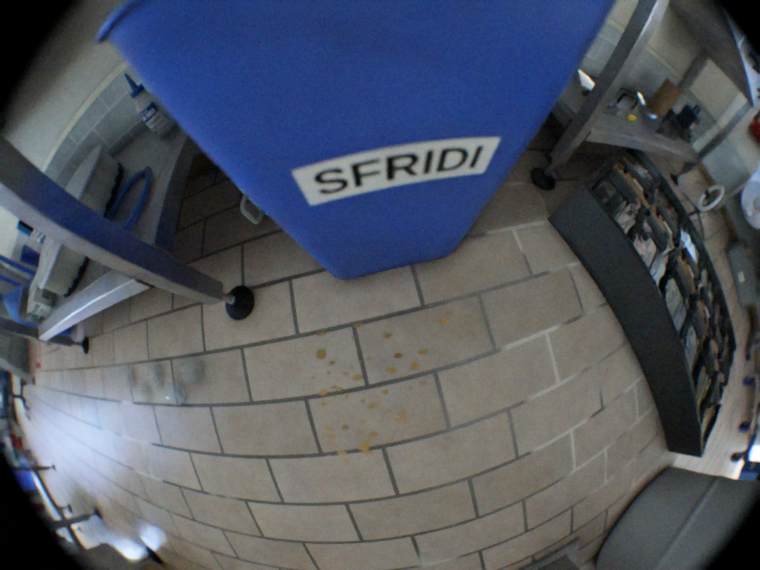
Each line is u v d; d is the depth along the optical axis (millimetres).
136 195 258
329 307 474
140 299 477
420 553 304
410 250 410
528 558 267
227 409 406
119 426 347
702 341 283
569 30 67
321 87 105
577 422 387
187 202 569
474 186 251
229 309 455
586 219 421
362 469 378
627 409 380
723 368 232
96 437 304
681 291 330
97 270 217
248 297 467
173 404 397
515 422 400
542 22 67
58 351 381
